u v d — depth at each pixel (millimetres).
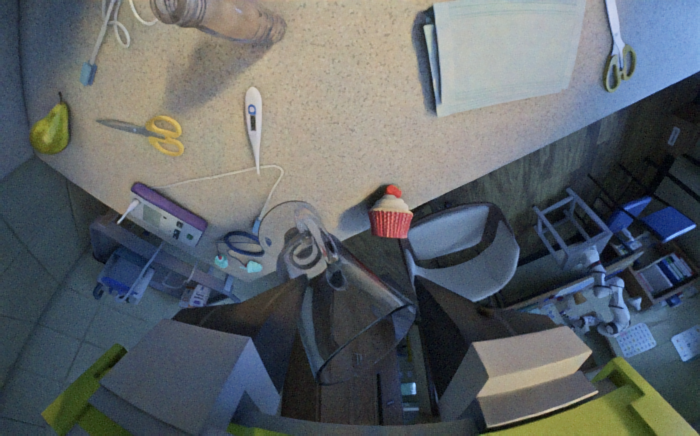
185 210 308
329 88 187
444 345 61
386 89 187
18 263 222
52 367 350
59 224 360
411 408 5259
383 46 154
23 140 134
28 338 311
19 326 256
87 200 473
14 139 117
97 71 125
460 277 1016
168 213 283
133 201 247
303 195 303
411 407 5402
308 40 149
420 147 240
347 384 1364
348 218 344
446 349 59
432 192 299
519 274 2223
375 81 181
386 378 2184
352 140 235
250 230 366
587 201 1436
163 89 163
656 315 904
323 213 334
